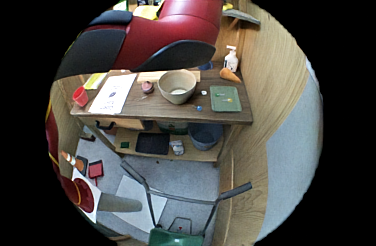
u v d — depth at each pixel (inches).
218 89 27.15
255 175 19.58
